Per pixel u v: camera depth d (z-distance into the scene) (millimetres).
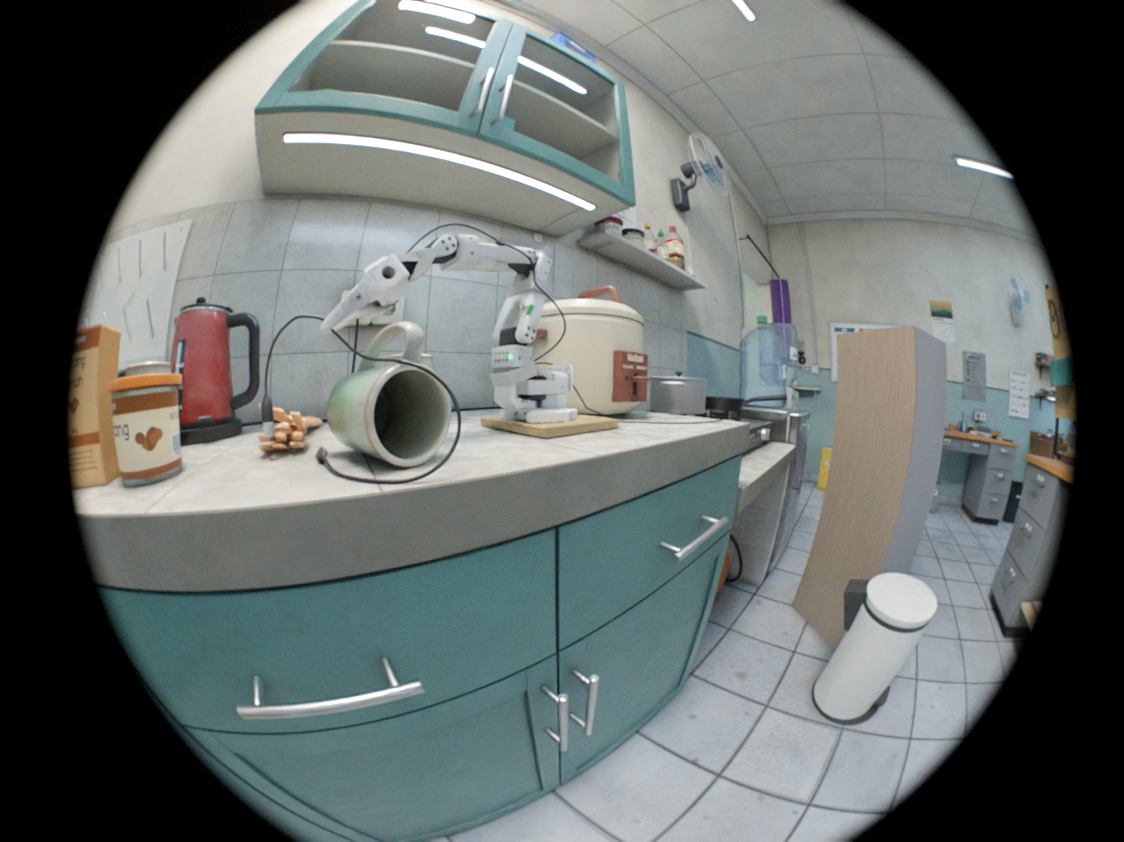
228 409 298
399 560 191
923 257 1394
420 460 248
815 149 1300
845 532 812
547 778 344
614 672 419
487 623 245
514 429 437
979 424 1129
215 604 87
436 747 209
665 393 931
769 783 274
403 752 180
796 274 2637
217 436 263
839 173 1437
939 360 526
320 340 554
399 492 190
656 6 465
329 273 536
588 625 340
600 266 1098
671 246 1275
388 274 265
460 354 801
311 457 245
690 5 400
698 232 1613
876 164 1049
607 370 610
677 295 1460
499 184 617
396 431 302
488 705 249
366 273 236
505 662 261
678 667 633
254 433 345
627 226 1182
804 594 962
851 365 825
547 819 282
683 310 1506
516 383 412
